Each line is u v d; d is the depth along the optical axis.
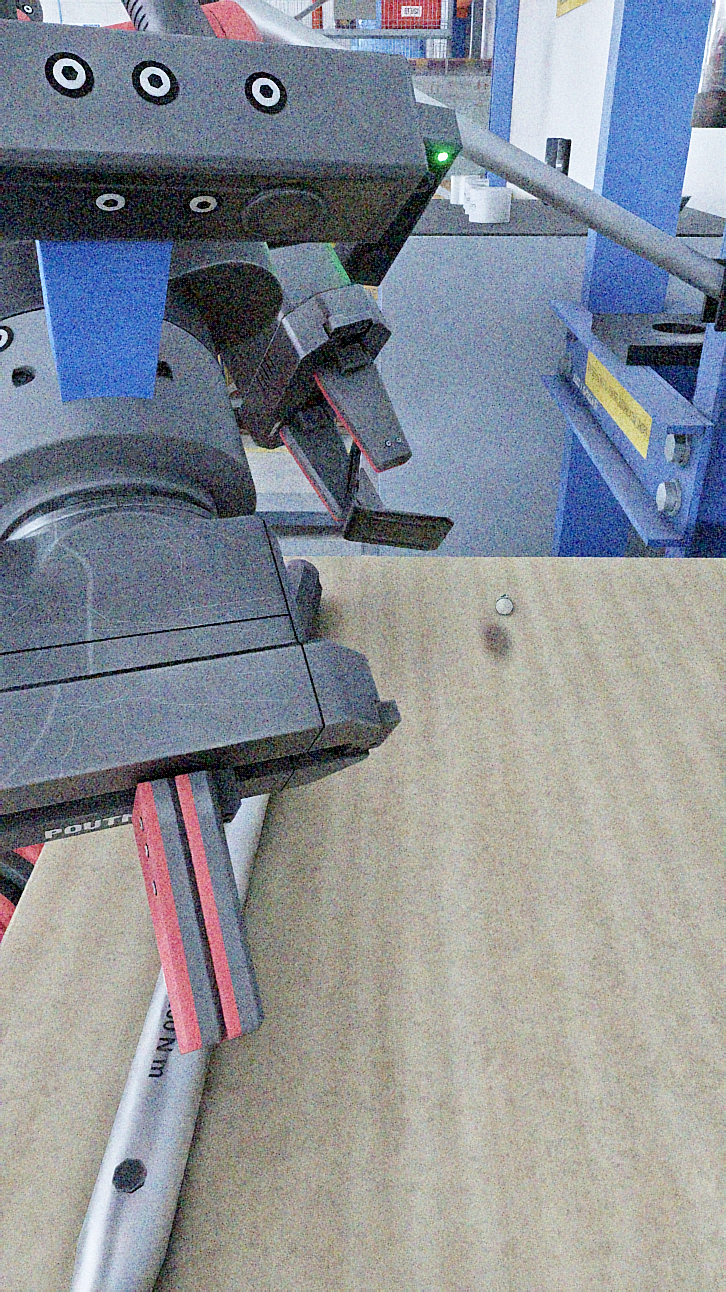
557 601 0.563
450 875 0.360
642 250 0.642
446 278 1.270
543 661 0.502
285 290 0.449
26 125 0.157
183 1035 0.204
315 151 0.176
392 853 0.371
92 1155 0.263
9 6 0.170
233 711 0.217
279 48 0.176
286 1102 0.278
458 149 0.496
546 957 0.326
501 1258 0.240
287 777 0.257
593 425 1.091
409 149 0.184
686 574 0.597
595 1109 0.276
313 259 0.461
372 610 0.552
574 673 0.491
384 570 0.601
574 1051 0.293
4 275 0.238
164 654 0.221
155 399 0.232
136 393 0.228
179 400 0.238
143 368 0.223
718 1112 0.275
